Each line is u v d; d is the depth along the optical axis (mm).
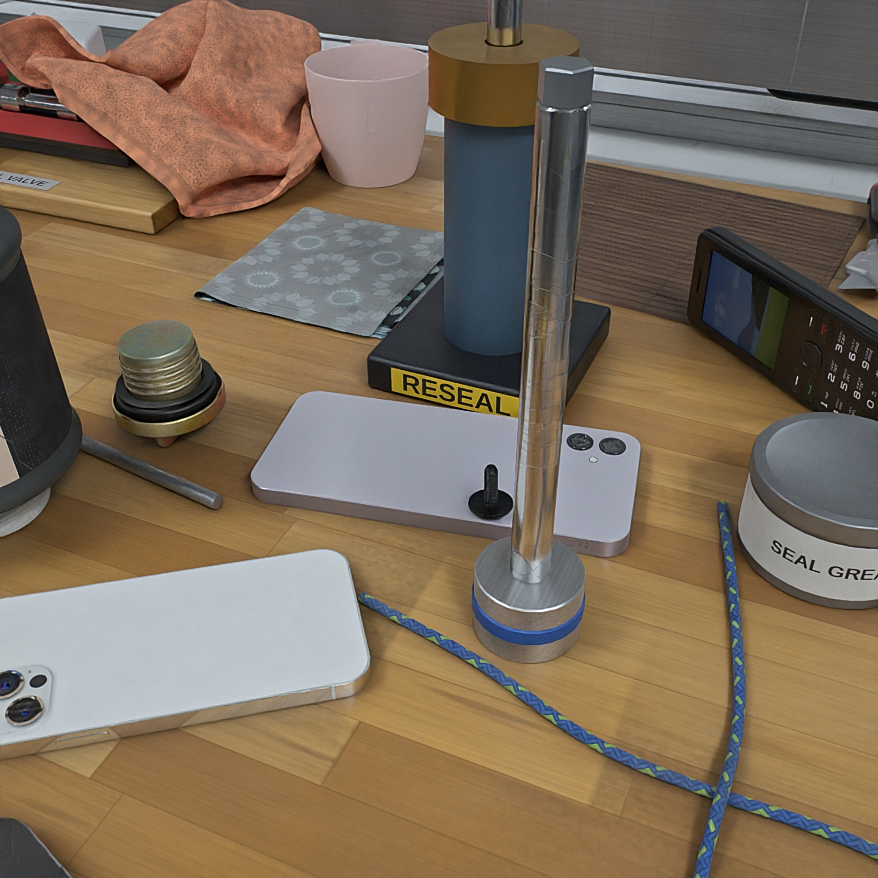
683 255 635
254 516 439
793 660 374
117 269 626
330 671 360
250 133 738
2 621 380
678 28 782
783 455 403
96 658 365
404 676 368
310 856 311
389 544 425
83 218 677
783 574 397
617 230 665
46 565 415
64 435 416
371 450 462
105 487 455
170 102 680
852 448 407
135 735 347
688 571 411
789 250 641
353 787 331
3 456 388
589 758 340
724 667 371
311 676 358
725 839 316
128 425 462
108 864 309
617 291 598
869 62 741
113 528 433
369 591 402
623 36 802
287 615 382
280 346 552
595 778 333
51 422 405
